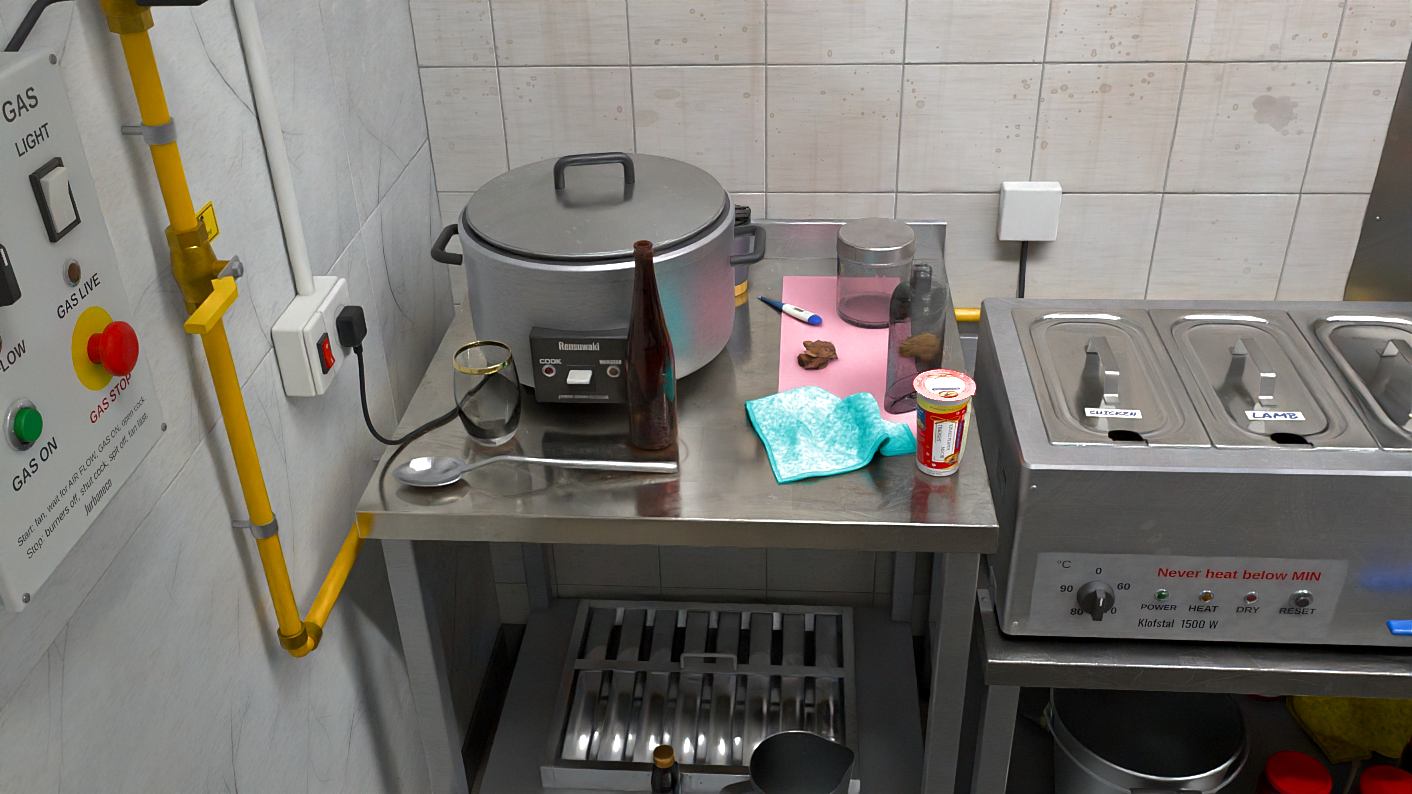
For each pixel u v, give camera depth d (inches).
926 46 70.85
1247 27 68.97
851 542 55.01
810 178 75.50
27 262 32.02
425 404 63.90
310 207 57.92
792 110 73.39
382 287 68.03
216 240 48.67
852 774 75.33
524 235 59.79
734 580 92.34
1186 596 56.55
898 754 78.84
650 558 91.85
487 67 73.53
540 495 56.87
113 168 41.33
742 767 76.04
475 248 60.57
